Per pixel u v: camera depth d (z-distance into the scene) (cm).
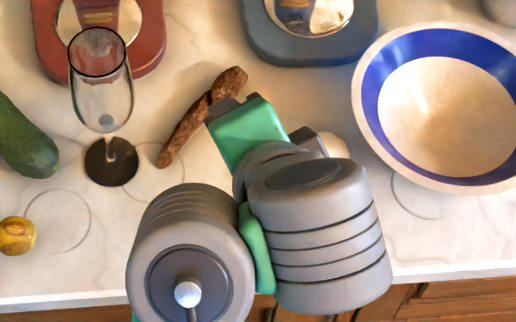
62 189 98.3
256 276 54.6
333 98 101.8
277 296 55.3
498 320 110.7
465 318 109.5
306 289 53.2
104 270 92.9
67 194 97.9
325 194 52.3
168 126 101.5
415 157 93.3
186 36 108.0
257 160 63.1
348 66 103.9
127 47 104.7
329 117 100.5
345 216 52.5
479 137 95.4
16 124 97.9
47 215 96.7
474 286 100.9
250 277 52.8
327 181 53.4
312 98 102.0
